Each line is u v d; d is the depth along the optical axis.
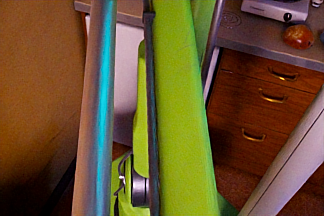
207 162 0.170
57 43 1.119
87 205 0.114
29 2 0.907
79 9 1.159
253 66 1.139
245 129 1.389
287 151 0.405
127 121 1.572
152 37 0.250
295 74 1.104
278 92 1.187
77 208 0.114
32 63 1.007
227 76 1.210
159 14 0.248
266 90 1.198
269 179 0.458
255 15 1.178
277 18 1.135
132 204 0.639
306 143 0.370
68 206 1.508
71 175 1.606
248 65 1.143
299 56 1.015
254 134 1.394
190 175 0.172
